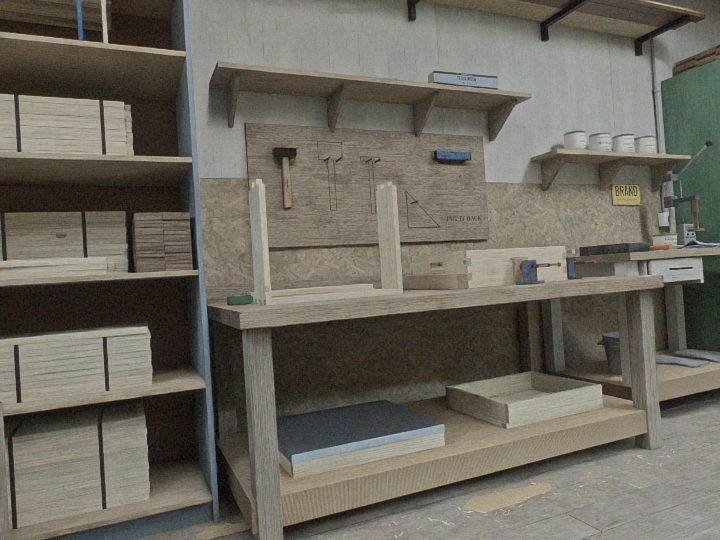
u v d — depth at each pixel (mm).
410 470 1689
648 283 2091
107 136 1756
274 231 2289
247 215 2264
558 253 2227
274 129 2306
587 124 3088
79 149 1722
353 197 2446
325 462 1679
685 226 3035
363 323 2411
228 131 2245
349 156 2446
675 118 3274
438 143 2645
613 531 1512
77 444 1649
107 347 1692
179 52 1731
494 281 2088
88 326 1990
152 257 1698
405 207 2555
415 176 2584
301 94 2356
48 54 1658
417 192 2585
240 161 2261
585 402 2171
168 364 2099
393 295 1828
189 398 2126
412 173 2578
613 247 2429
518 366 2819
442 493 1842
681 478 1839
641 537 1470
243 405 2227
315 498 1559
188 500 1697
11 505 1569
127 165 1717
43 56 1670
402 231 2543
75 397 1615
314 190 2370
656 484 1804
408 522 1645
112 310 2025
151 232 1696
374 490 1636
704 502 1652
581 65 3086
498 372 2765
